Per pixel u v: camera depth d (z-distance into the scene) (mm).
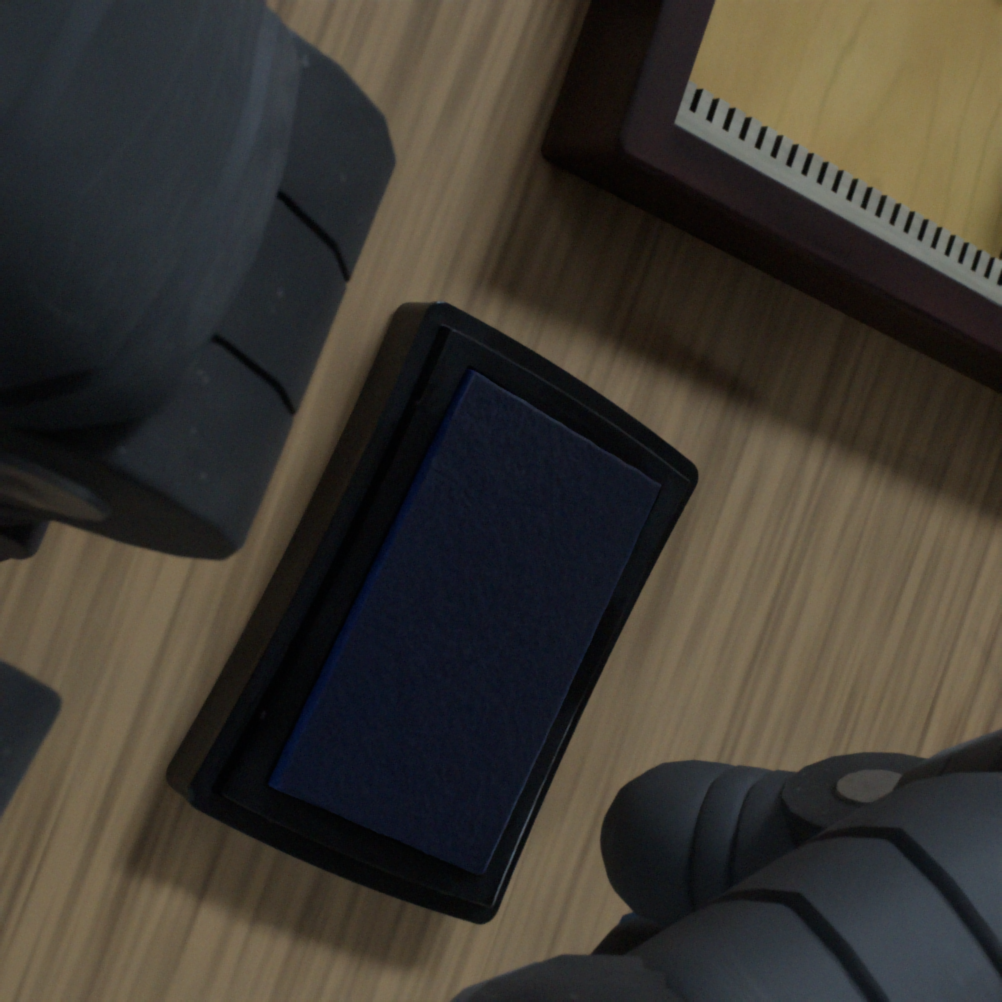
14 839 282
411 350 295
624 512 315
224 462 83
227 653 298
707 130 315
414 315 299
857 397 365
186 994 302
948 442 381
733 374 347
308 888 312
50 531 279
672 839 201
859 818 134
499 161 313
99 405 75
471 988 123
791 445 358
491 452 299
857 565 372
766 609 360
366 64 297
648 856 202
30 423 76
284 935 310
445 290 311
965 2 362
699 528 348
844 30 346
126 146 66
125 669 288
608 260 328
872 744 381
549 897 340
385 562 291
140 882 295
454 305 312
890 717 383
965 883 124
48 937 287
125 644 288
